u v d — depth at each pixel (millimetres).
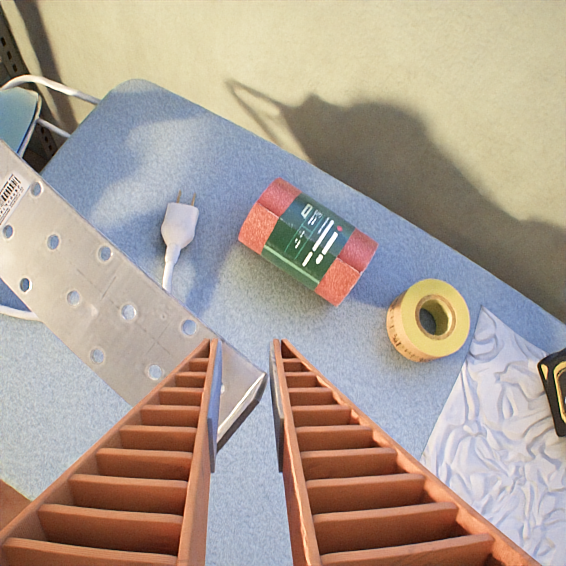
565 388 370
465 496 359
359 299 393
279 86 555
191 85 632
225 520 323
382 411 369
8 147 156
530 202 508
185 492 73
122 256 155
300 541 67
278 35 479
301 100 560
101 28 593
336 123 567
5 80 886
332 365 372
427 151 531
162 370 154
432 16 369
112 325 155
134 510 73
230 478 333
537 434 387
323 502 76
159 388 106
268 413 352
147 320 154
